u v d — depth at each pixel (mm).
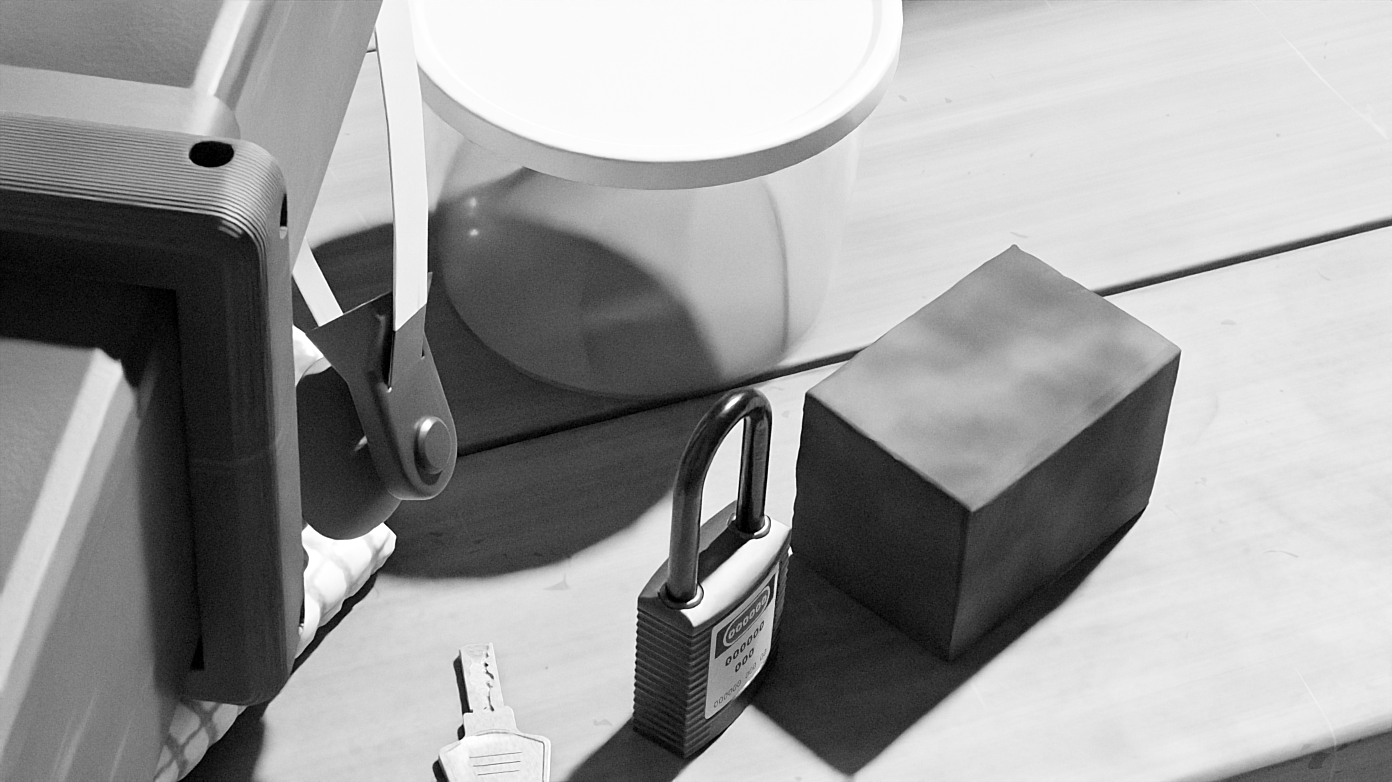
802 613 786
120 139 257
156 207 252
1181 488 821
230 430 264
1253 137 919
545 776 744
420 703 761
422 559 793
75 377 248
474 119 778
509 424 827
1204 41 949
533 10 808
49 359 249
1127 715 767
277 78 294
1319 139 920
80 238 253
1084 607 791
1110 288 874
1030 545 775
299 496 281
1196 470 825
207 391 261
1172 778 755
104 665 248
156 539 260
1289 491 821
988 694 770
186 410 263
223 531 272
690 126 779
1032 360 776
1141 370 775
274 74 293
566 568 793
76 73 276
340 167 894
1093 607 791
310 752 749
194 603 277
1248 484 823
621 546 798
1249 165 911
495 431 825
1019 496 754
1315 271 880
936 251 880
